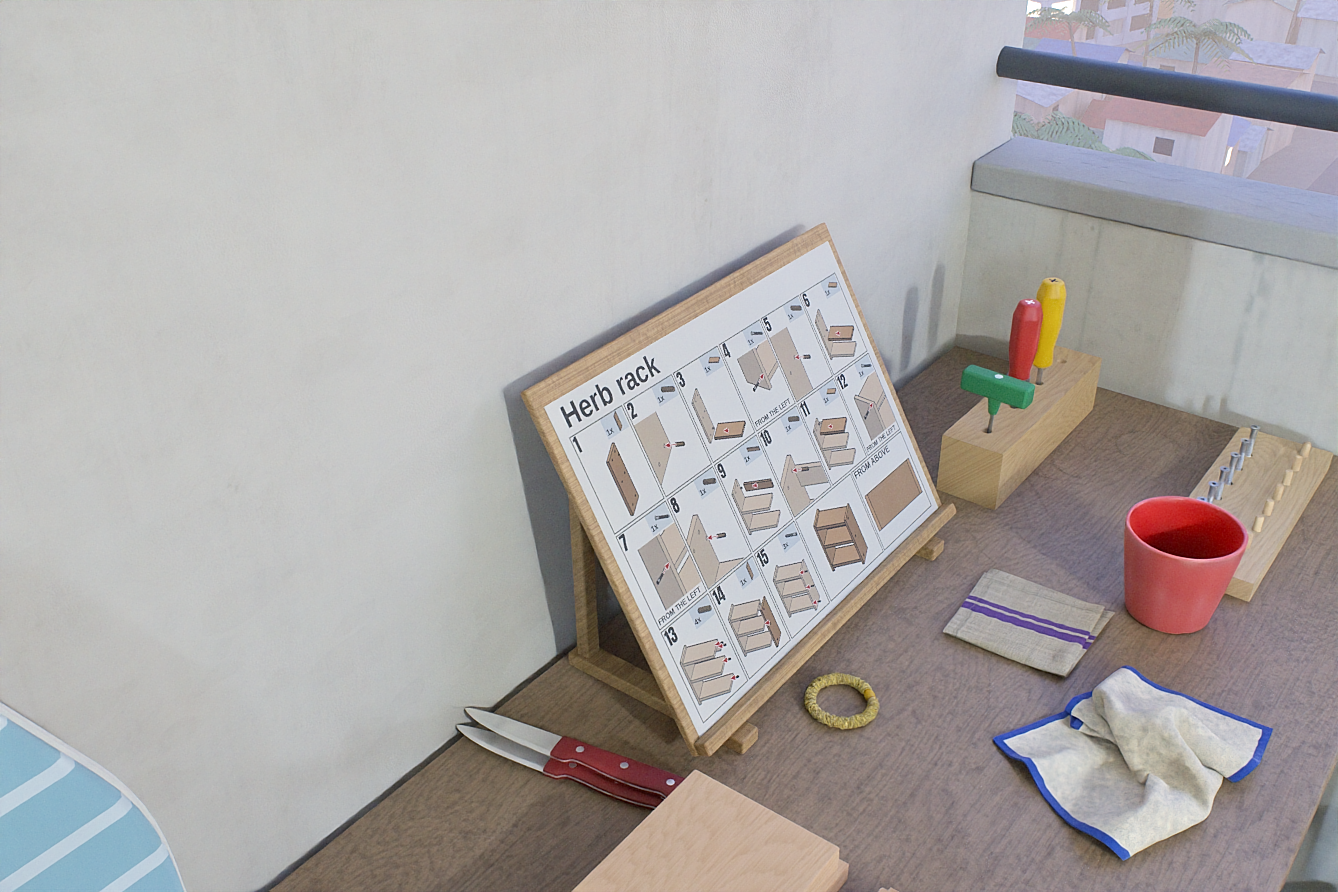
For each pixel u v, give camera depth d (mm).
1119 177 1530
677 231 1126
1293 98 1377
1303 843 1730
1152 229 1491
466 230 915
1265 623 1202
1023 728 1081
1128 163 1574
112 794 708
